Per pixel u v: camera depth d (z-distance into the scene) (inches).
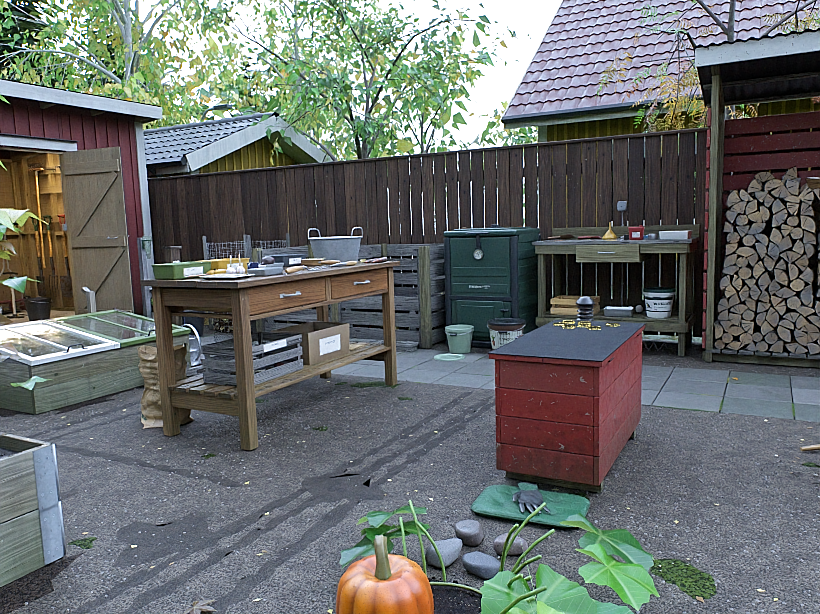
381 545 62.42
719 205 200.80
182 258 324.19
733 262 180.43
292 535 89.33
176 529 92.09
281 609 72.34
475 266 214.69
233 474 112.57
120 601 74.79
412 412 146.17
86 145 294.51
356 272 154.21
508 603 53.65
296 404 155.51
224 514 96.50
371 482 106.79
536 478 104.24
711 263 181.84
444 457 117.26
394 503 98.45
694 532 86.46
